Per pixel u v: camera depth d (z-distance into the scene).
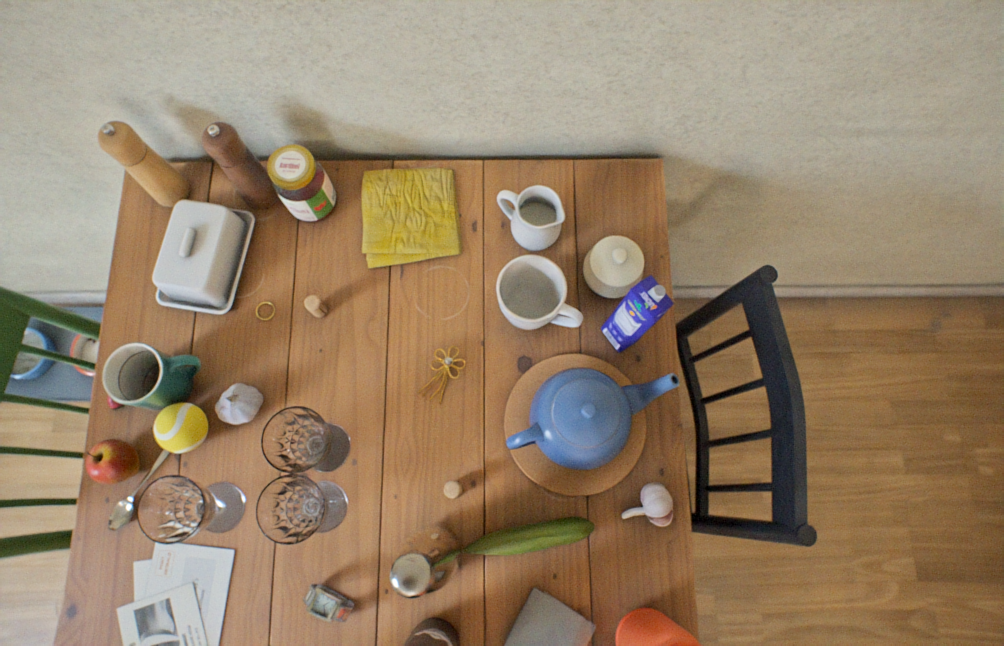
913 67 0.801
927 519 1.584
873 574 1.552
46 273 1.516
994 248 1.413
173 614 0.827
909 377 1.671
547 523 0.828
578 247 0.955
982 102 0.880
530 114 0.900
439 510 0.863
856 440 1.631
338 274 0.943
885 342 1.693
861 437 1.633
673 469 0.877
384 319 0.927
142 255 0.950
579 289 0.939
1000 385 1.666
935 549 1.566
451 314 0.929
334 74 0.811
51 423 1.635
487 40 0.753
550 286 0.896
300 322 0.926
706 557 1.562
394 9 0.702
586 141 0.971
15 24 0.727
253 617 0.830
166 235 0.888
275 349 0.916
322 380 0.905
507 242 0.956
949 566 1.557
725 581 1.549
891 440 1.631
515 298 0.926
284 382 0.904
